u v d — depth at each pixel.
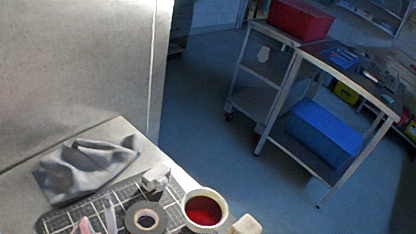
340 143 1.496
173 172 0.551
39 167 0.525
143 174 0.535
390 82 1.287
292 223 1.599
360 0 2.192
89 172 0.517
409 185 2.019
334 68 1.140
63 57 0.439
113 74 0.554
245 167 1.869
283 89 1.468
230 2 3.475
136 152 0.554
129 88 0.620
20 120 0.464
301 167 1.944
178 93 2.397
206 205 0.453
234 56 3.166
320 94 2.855
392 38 2.142
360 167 2.059
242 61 1.751
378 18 2.142
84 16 0.406
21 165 0.524
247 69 1.700
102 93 0.572
